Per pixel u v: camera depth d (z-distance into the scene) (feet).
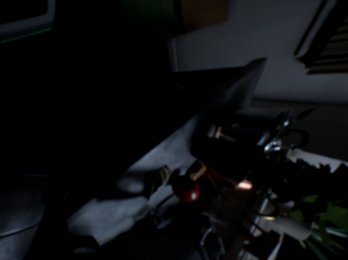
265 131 0.857
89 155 0.774
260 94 2.915
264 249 0.905
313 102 2.413
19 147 1.685
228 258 1.079
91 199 0.451
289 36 2.027
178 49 3.439
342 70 1.859
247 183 1.113
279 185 0.612
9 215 0.212
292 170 0.567
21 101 2.098
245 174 0.633
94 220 0.522
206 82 1.259
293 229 1.184
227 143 0.790
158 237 0.371
